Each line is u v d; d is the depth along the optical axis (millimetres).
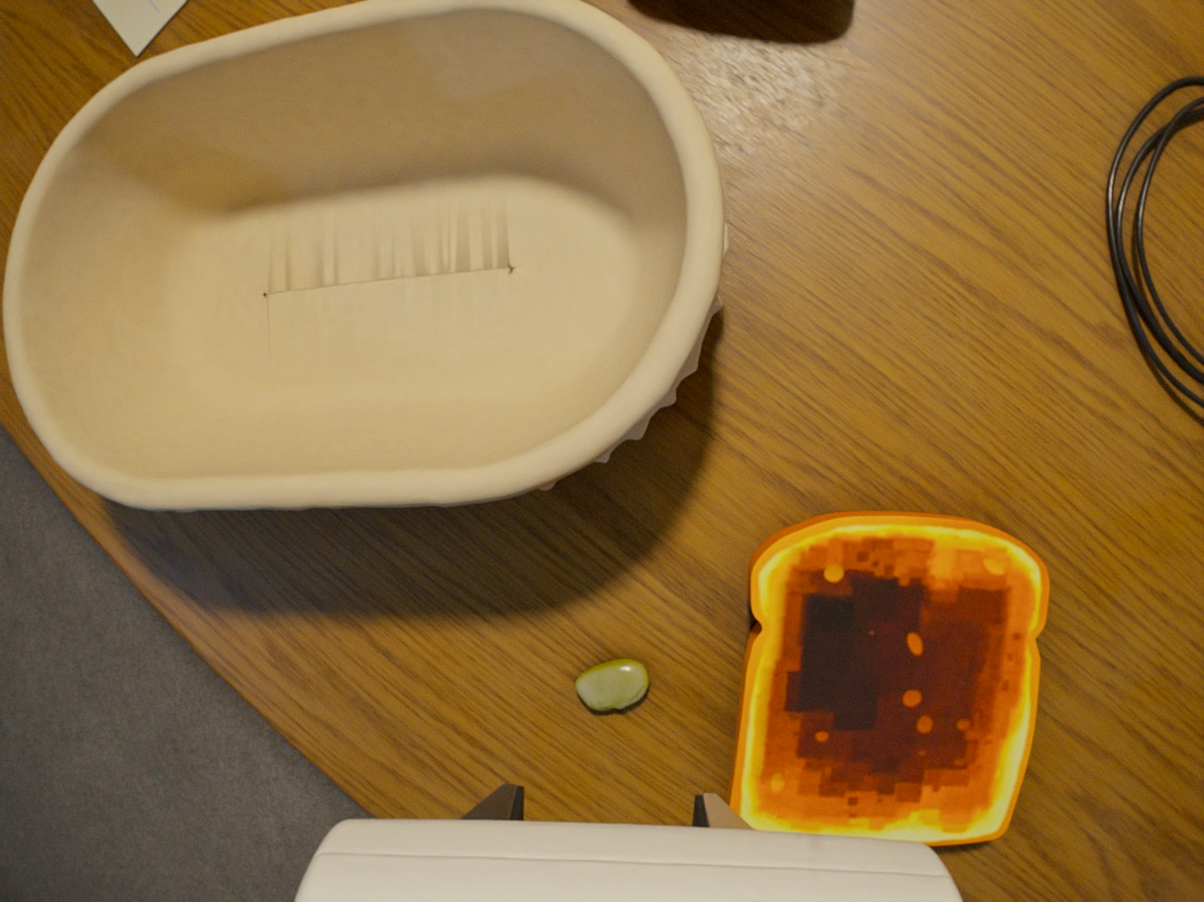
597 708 330
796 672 309
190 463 291
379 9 247
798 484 327
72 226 290
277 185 335
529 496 339
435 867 74
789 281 324
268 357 341
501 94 297
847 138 319
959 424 318
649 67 238
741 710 326
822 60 318
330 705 354
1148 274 296
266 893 1188
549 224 325
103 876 1234
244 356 342
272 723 359
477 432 299
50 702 1227
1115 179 305
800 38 319
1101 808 315
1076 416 312
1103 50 303
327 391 337
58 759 1232
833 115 319
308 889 72
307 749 356
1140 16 299
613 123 287
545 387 323
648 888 73
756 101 322
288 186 335
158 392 326
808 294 323
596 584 338
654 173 283
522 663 342
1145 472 309
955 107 313
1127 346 308
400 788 352
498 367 329
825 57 318
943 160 314
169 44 353
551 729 342
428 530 345
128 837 1219
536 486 249
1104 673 314
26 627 1226
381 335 334
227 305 343
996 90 310
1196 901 310
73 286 298
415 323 333
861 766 308
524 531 340
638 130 275
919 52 313
